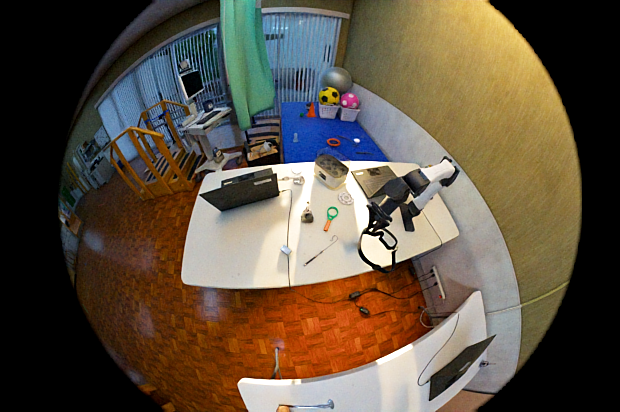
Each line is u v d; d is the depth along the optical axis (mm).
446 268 923
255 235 671
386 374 307
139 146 765
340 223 760
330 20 1276
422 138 1088
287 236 686
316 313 1040
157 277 863
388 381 277
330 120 2058
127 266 715
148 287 740
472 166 670
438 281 967
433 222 822
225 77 1826
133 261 806
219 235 640
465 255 747
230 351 687
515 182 346
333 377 319
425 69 753
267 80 1559
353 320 1016
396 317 1022
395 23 682
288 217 749
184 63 584
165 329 553
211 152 1621
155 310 626
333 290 1175
